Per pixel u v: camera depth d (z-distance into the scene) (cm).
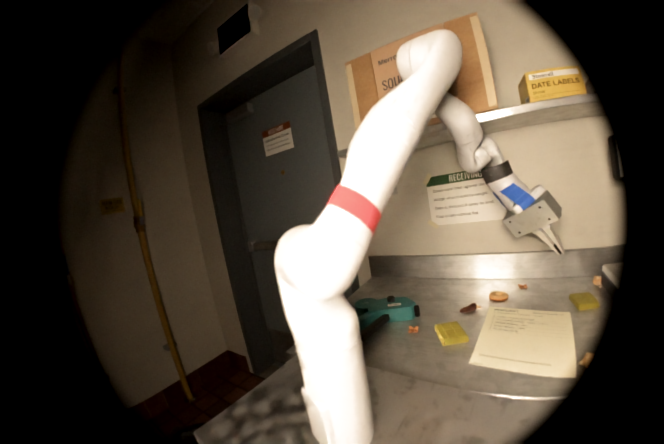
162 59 177.5
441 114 52.4
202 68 164.0
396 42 74.0
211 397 169.0
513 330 58.0
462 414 34.9
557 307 62.4
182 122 186.6
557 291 70.7
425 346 60.1
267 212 179.3
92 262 134.1
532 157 80.8
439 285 95.0
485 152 61.0
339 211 29.5
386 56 76.5
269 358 202.2
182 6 144.2
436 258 100.8
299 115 150.8
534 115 63.1
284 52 124.8
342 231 29.1
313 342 30.3
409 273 107.8
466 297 81.2
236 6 138.8
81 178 131.2
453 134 56.5
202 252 199.9
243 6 129.3
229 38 138.8
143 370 150.3
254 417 41.0
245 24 130.6
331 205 29.7
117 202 149.7
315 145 148.6
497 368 47.1
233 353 203.4
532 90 62.0
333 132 118.4
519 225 63.5
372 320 73.7
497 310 68.9
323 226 28.6
